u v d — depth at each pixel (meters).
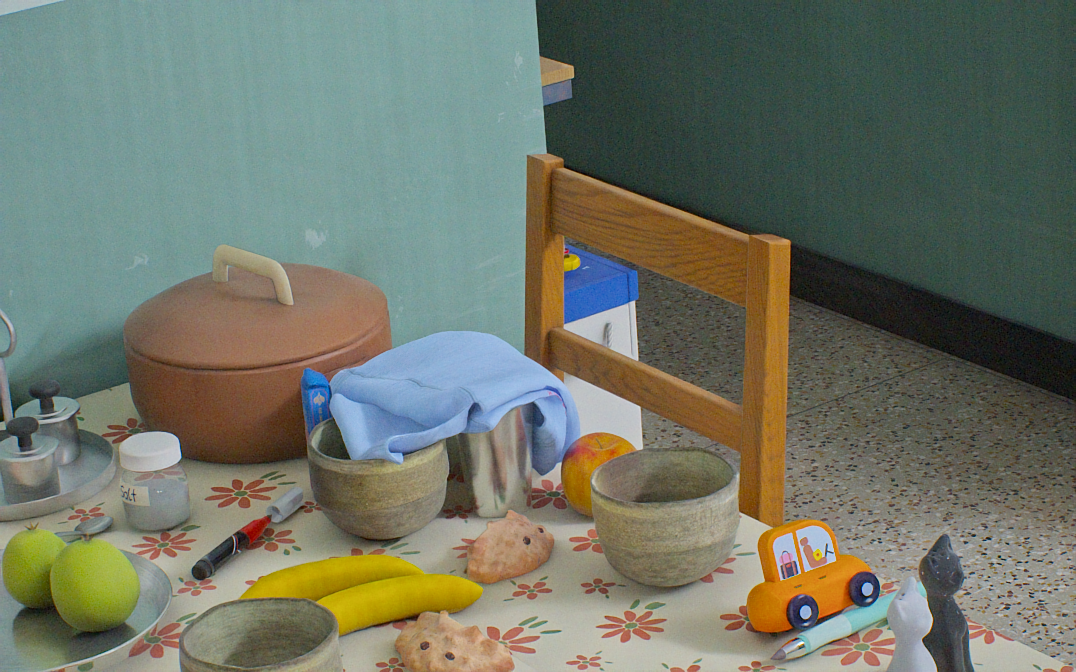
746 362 2.577
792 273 5.010
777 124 4.951
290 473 2.556
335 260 2.928
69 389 2.779
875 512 4.166
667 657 2.172
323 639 2.102
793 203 4.973
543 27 5.464
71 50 2.686
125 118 2.740
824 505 4.202
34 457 2.498
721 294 2.606
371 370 2.499
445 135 2.971
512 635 2.226
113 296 2.782
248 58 2.805
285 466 2.572
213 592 2.337
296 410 2.552
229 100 2.804
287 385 2.542
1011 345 4.582
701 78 5.095
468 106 2.979
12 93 2.660
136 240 2.782
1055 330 4.504
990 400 4.526
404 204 2.962
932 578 2.054
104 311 2.780
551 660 2.182
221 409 2.547
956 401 4.532
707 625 2.217
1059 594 3.871
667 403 2.703
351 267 2.942
